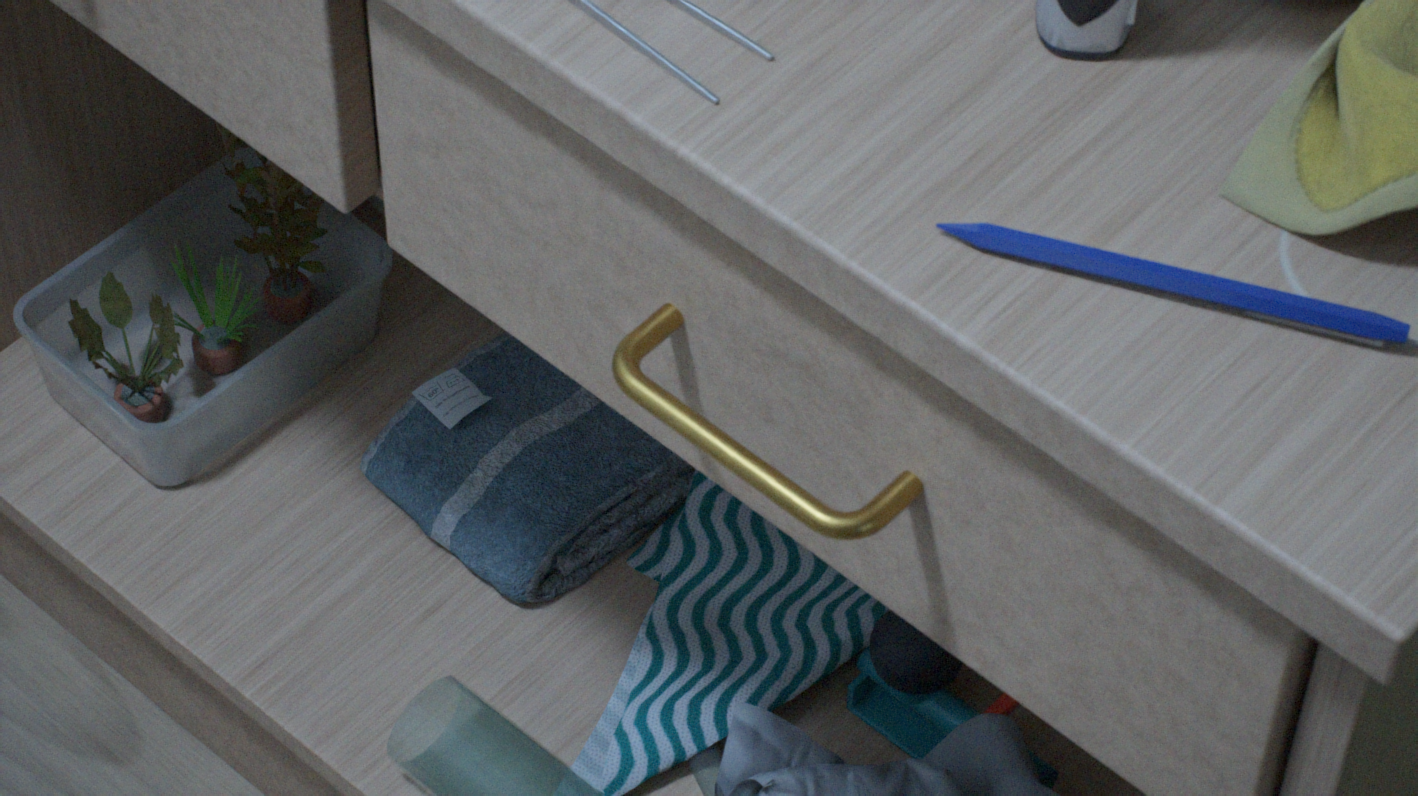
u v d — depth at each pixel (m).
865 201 1.028
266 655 1.678
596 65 1.061
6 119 1.694
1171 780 1.082
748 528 1.704
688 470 1.730
